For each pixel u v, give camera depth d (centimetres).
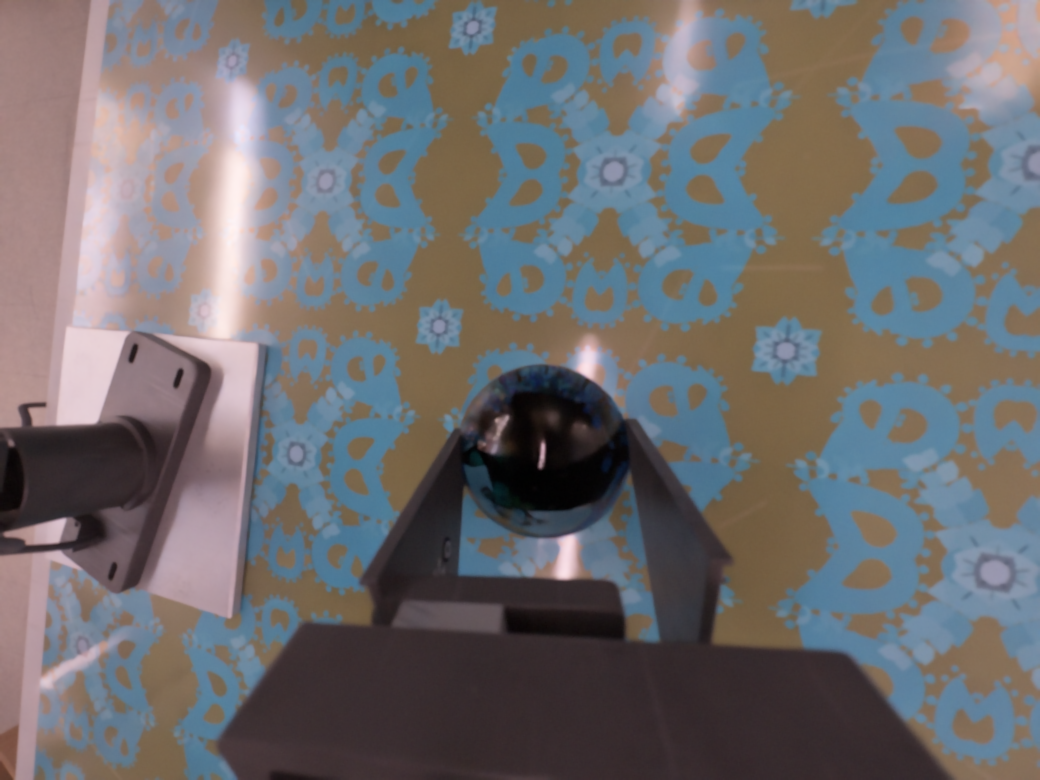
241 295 23.6
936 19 15.3
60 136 134.3
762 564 16.5
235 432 22.4
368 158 21.6
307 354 22.3
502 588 7.0
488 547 19.5
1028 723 14.3
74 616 26.7
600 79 18.6
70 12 134.5
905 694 15.2
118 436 21.4
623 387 18.1
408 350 20.8
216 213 24.2
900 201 15.6
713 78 17.3
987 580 14.7
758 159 16.8
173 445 22.4
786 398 16.4
